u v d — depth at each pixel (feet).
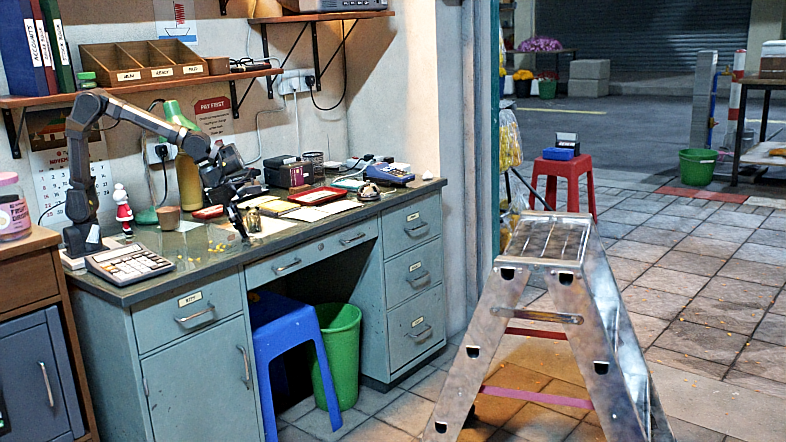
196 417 5.778
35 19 5.463
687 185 16.307
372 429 7.367
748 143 18.657
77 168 5.586
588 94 32.590
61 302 5.192
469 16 8.278
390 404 7.820
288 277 8.604
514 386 8.053
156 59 6.754
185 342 5.567
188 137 5.579
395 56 8.497
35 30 5.460
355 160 8.721
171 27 7.075
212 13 7.434
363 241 7.125
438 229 8.182
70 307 5.233
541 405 7.641
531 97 33.903
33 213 6.294
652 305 10.007
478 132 8.822
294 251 6.366
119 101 5.482
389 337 7.753
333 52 8.950
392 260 7.568
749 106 27.382
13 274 4.862
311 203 7.059
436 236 8.184
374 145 9.145
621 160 19.276
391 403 7.839
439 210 8.134
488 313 5.338
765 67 15.028
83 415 5.541
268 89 8.182
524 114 28.605
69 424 5.408
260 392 6.546
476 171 9.008
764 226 13.151
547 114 28.262
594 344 5.108
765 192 15.376
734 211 14.231
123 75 6.156
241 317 5.990
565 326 5.145
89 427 5.524
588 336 5.105
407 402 7.842
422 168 8.695
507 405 7.675
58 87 5.777
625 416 5.200
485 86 9.032
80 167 5.586
